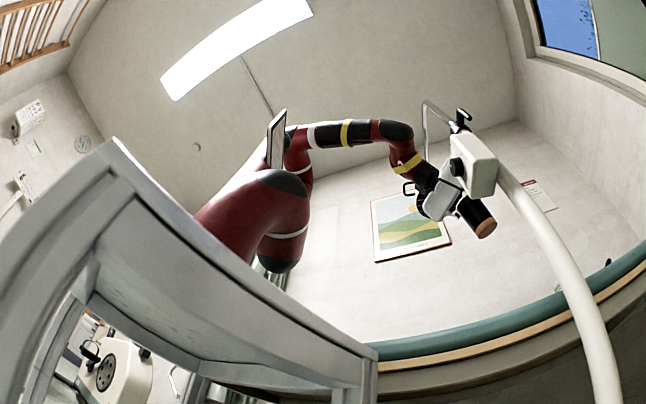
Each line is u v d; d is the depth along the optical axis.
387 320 1.025
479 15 1.139
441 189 0.653
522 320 0.259
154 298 0.117
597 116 0.582
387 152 2.154
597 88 0.491
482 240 1.071
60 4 0.559
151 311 0.259
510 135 1.550
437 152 1.858
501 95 1.542
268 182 0.430
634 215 0.411
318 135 0.748
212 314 0.126
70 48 1.296
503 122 1.699
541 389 0.416
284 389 0.277
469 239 1.121
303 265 1.571
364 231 1.561
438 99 1.734
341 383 0.194
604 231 0.590
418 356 0.324
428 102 0.661
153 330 0.346
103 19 1.272
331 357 0.194
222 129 2.196
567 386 0.341
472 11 1.137
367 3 1.312
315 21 1.468
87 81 1.774
